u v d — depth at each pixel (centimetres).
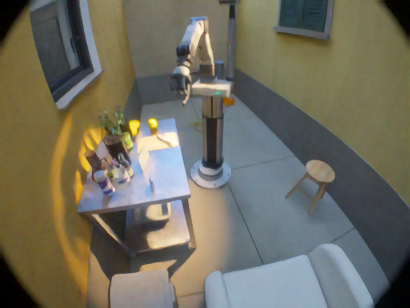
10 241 30.2
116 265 101.6
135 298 73.7
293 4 157.1
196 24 76.2
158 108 354.7
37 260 39.2
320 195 155.4
